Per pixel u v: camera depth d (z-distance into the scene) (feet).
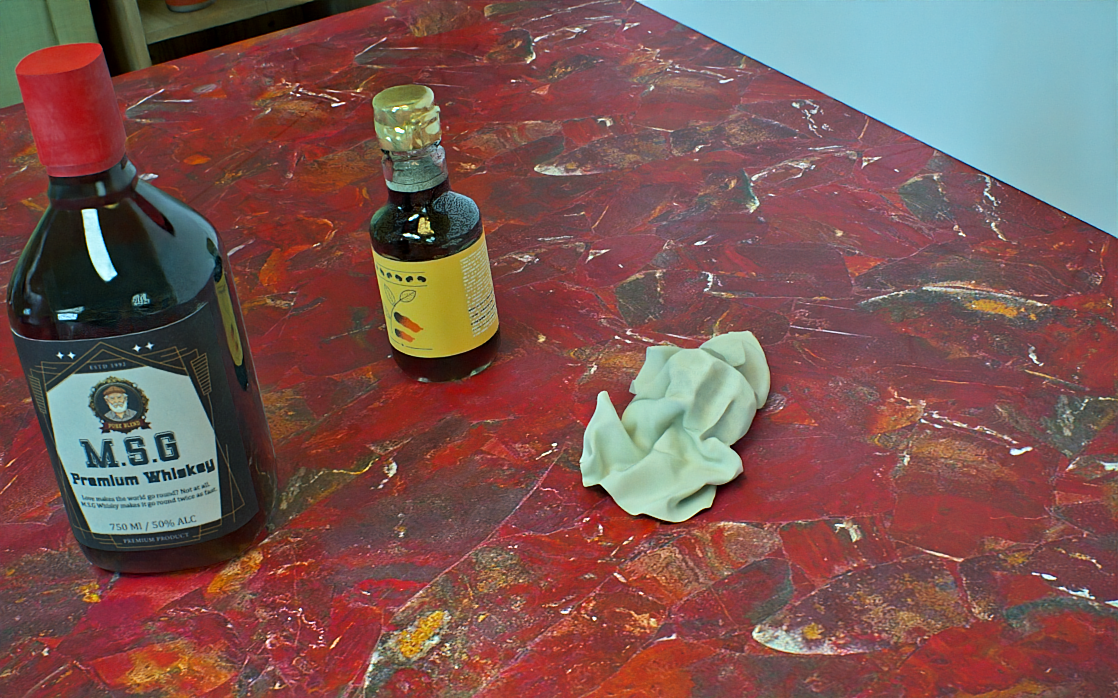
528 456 2.838
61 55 2.453
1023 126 3.355
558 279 3.341
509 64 4.325
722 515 2.640
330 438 2.956
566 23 4.523
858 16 3.725
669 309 3.192
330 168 3.914
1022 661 2.291
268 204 3.790
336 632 2.512
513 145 3.903
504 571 2.587
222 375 2.576
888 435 2.768
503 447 2.869
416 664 2.431
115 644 2.549
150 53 11.493
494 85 4.219
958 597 2.415
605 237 3.467
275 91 4.358
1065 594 2.394
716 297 3.209
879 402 2.851
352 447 2.924
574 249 3.439
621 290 3.275
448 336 3.013
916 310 3.085
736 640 2.394
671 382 2.767
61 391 2.523
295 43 4.638
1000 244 3.252
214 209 3.801
